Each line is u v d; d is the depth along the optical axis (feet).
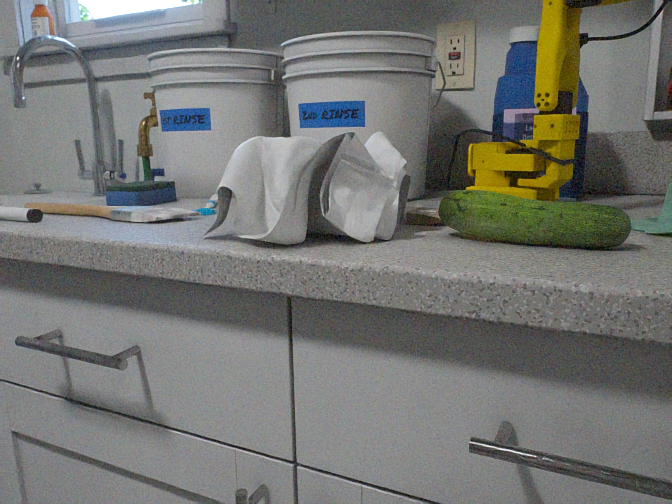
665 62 2.751
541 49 2.008
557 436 1.386
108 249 1.866
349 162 1.662
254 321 1.749
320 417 1.703
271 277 1.587
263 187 1.826
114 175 4.301
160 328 1.941
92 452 2.249
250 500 1.779
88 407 2.207
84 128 4.667
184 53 2.902
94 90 4.265
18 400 2.415
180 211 2.266
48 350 2.016
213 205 2.644
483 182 2.304
